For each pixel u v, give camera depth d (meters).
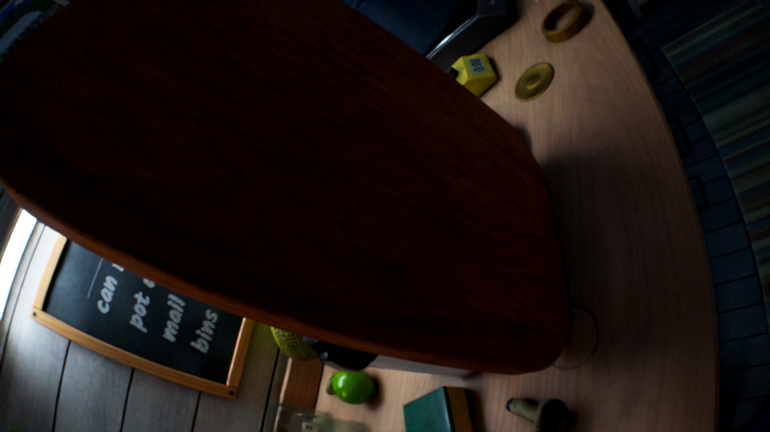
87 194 0.077
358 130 0.175
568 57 0.357
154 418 0.362
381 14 0.544
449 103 0.259
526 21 0.471
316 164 0.147
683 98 0.941
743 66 0.710
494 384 0.267
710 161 0.794
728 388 0.504
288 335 0.422
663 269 0.186
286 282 0.114
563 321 0.224
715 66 0.823
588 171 0.279
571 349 0.223
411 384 0.356
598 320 0.215
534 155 0.350
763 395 0.404
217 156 0.116
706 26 0.873
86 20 0.091
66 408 0.268
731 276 0.629
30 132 0.065
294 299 0.112
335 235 0.136
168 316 0.434
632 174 0.237
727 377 0.522
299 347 0.431
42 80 0.072
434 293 0.156
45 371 0.266
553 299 0.227
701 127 0.850
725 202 0.713
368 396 0.386
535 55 0.417
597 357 0.202
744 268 0.599
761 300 0.519
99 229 0.076
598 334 0.210
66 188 0.072
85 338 0.327
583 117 0.306
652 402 0.151
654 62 0.371
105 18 0.099
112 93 0.094
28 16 0.318
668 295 0.175
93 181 0.080
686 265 0.171
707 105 0.837
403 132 0.200
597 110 0.293
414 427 0.279
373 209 0.156
